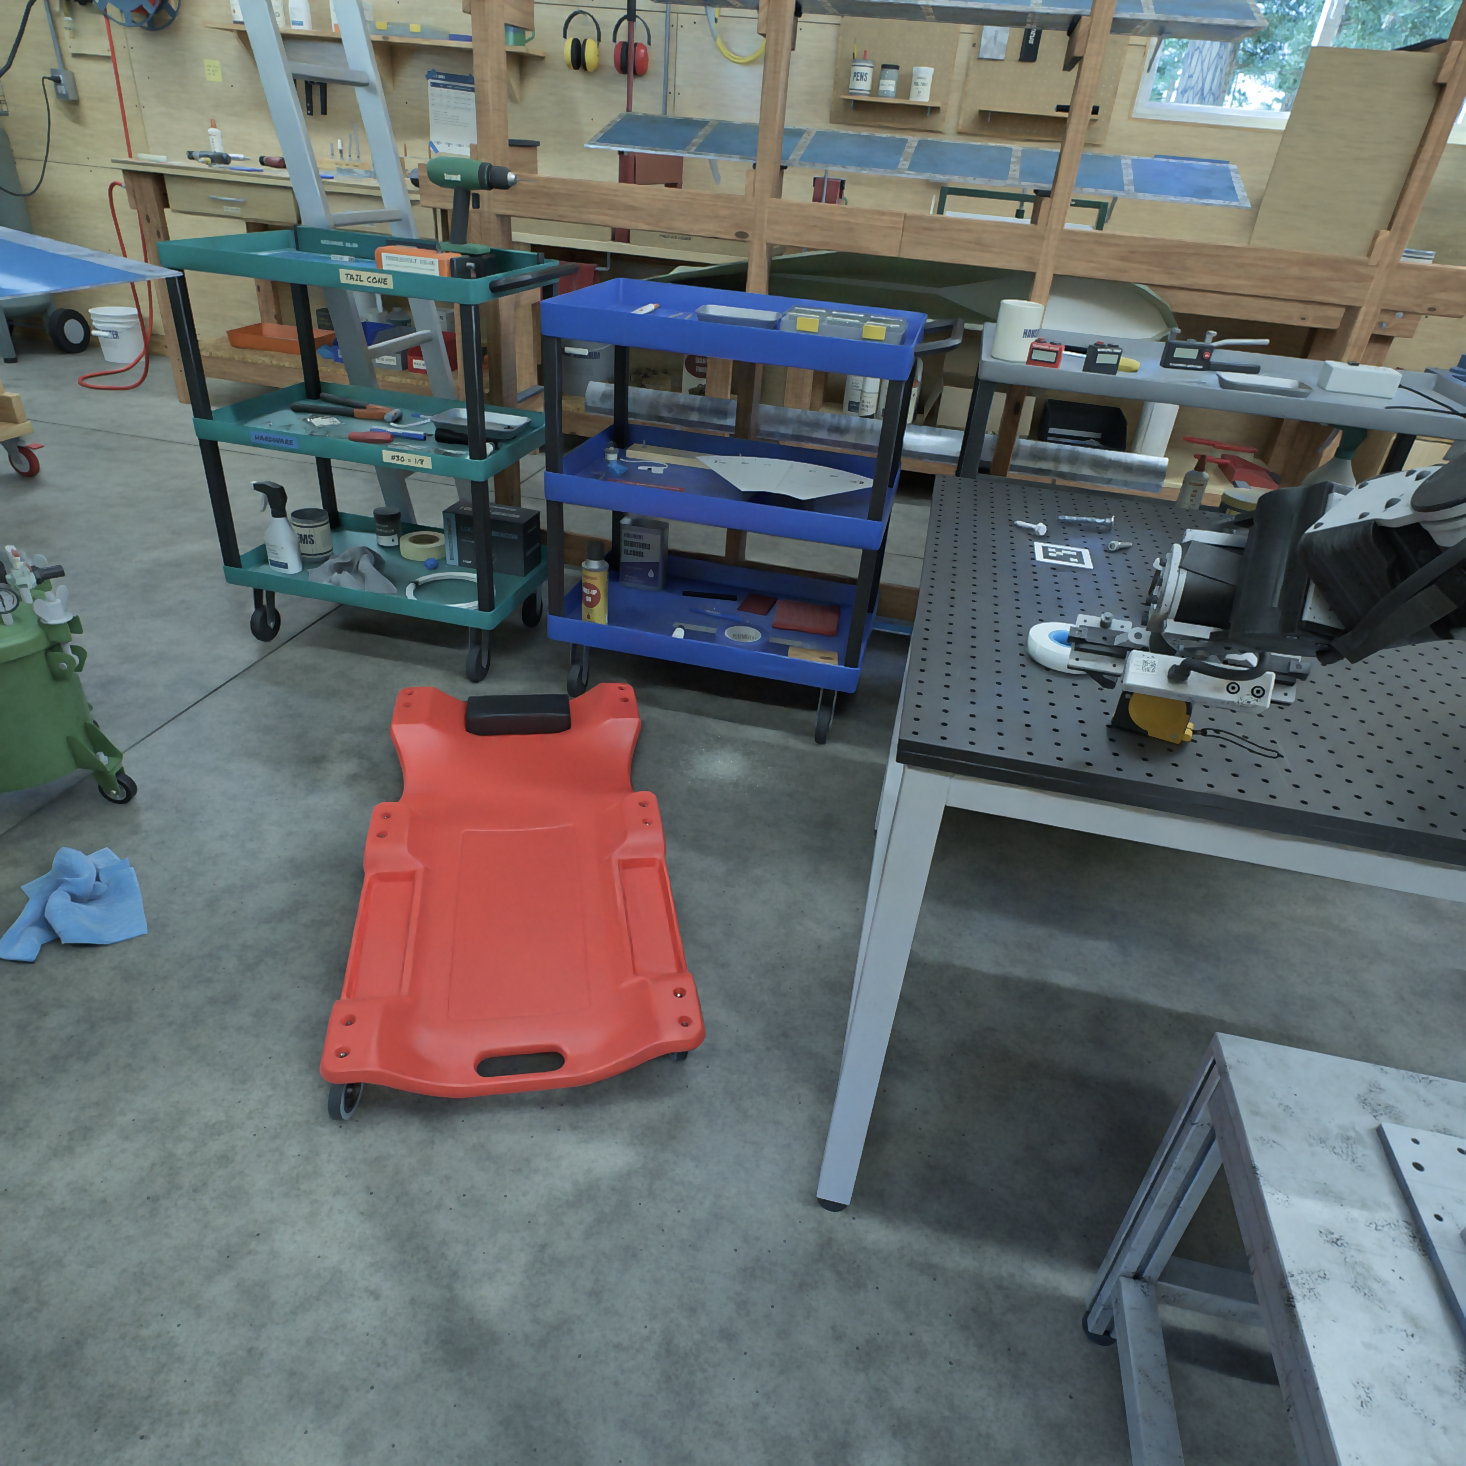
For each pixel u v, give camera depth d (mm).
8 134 4476
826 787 2034
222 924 1565
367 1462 959
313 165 2236
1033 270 2046
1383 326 3052
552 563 2082
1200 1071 916
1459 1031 1575
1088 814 862
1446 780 863
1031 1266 1182
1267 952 1701
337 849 1744
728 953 1597
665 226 2168
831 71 3631
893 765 1715
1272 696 750
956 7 1948
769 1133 1313
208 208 3709
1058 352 1708
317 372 2435
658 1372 1049
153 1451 953
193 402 2078
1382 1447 610
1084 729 891
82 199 4548
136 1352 1026
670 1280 1134
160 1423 974
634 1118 1317
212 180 3653
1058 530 1377
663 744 2128
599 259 4151
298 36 3921
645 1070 1385
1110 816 858
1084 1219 1241
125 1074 1314
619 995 1393
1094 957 1657
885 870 941
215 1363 1023
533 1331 1075
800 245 2124
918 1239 1201
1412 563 484
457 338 3736
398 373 3976
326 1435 976
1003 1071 1433
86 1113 1260
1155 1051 1489
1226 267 1965
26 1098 1271
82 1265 1098
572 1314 1093
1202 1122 905
